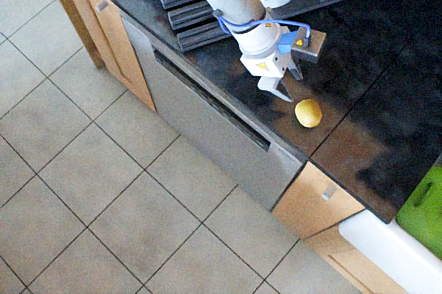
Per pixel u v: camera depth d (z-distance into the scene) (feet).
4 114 5.986
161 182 5.606
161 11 3.002
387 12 2.987
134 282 5.154
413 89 2.764
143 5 3.023
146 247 5.307
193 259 5.249
